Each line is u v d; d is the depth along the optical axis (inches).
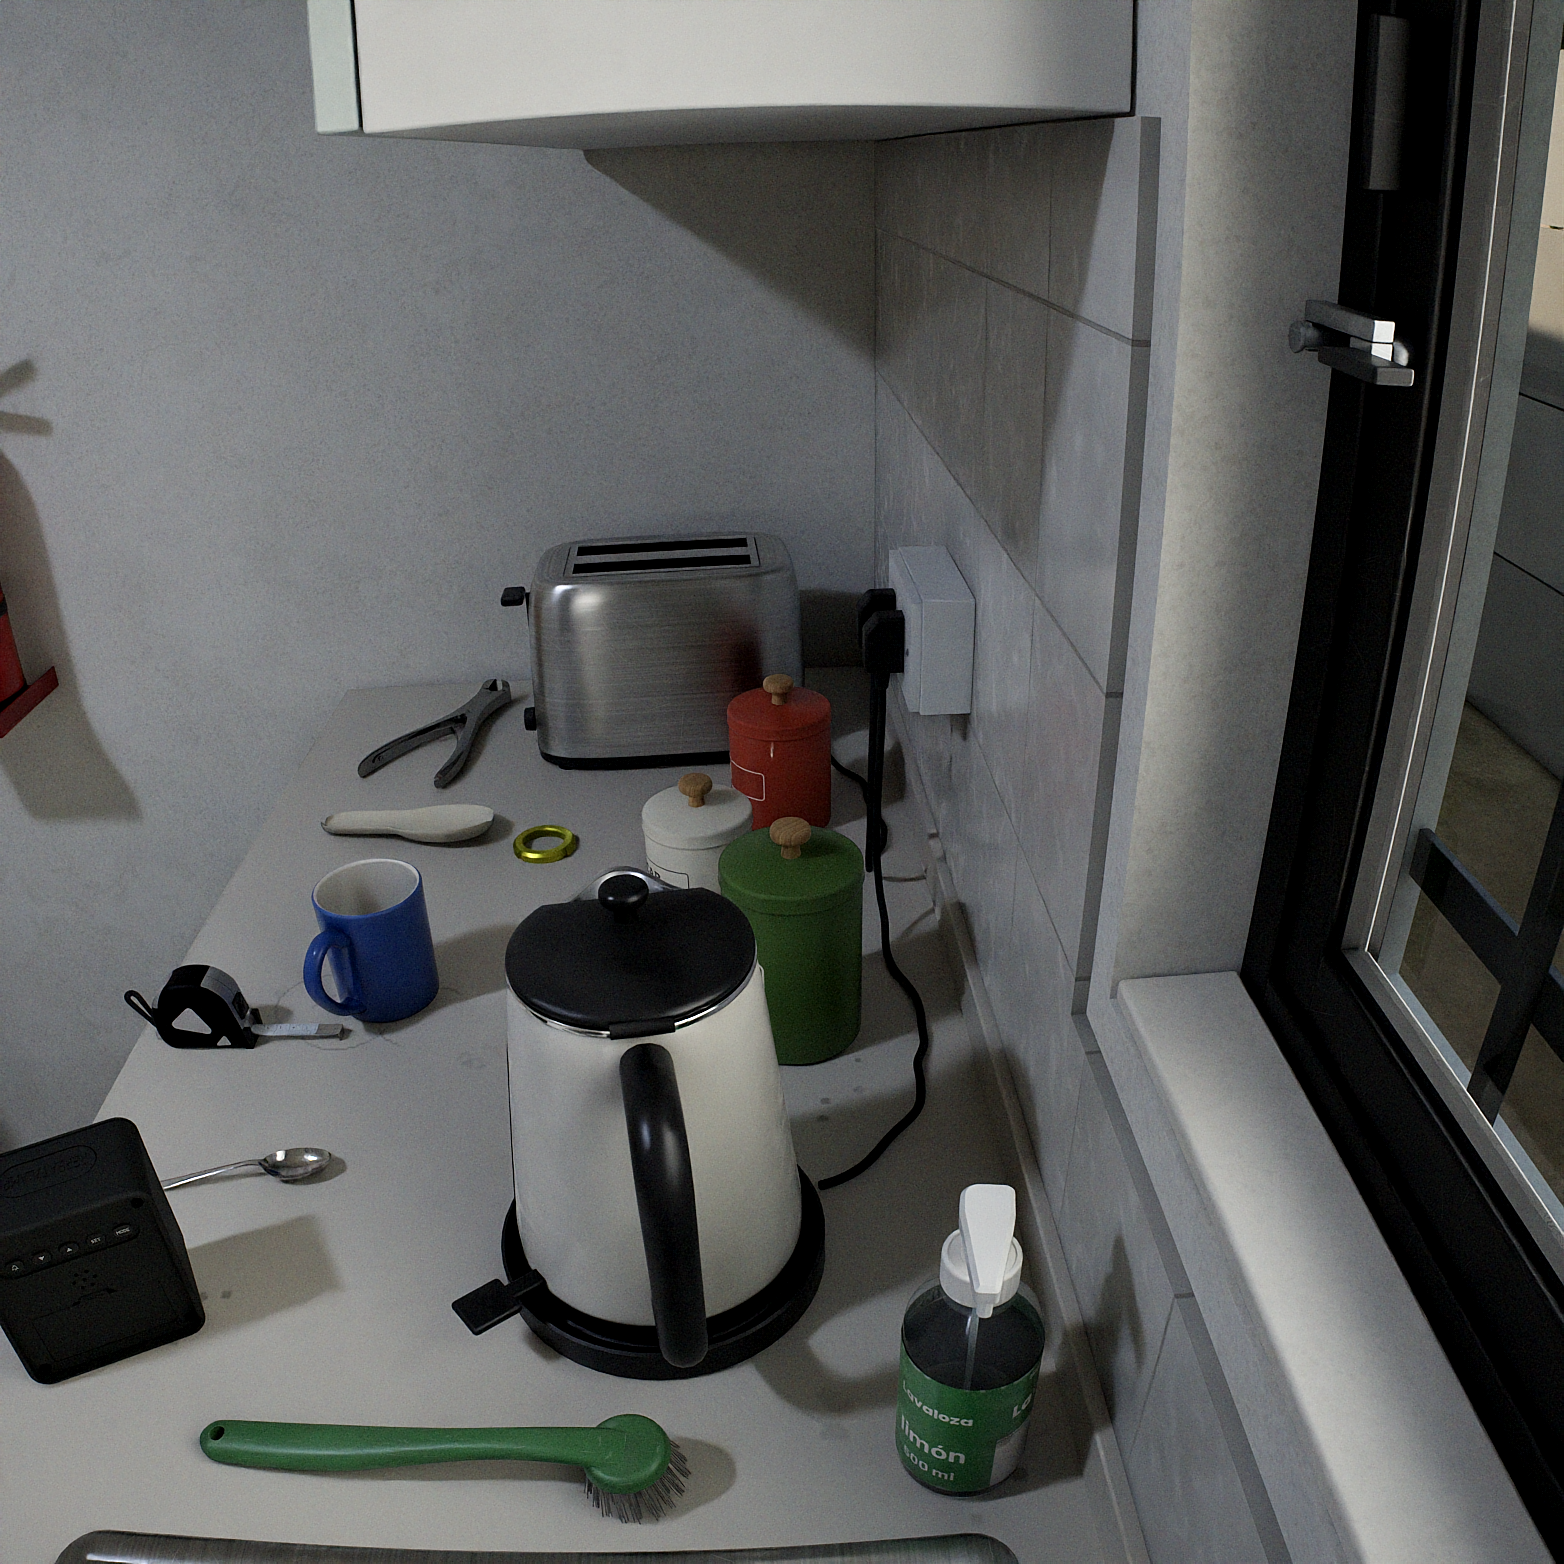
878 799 36.50
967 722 34.28
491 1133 30.61
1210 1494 15.92
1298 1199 17.19
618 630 45.63
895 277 43.56
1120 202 18.13
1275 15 15.05
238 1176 28.91
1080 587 22.22
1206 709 19.93
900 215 41.33
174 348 48.83
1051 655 24.62
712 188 47.67
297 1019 34.62
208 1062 32.78
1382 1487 12.83
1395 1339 14.76
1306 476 18.20
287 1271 26.28
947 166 32.06
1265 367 17.40
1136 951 22.06
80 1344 23.13
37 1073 66.20
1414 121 14.07
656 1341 24.03
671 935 23.02
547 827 43.77
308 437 51.15
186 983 32.30
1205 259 16.65
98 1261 22.73
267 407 50.39
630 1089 20.39
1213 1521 15.73
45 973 62.98
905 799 45.47
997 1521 20.92
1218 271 16.73
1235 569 18.85
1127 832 21.13
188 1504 20.71
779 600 46.15
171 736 57.07
